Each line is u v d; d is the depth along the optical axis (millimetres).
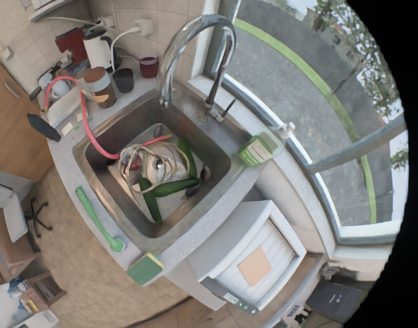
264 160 335
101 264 1013
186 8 213
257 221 331
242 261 316
